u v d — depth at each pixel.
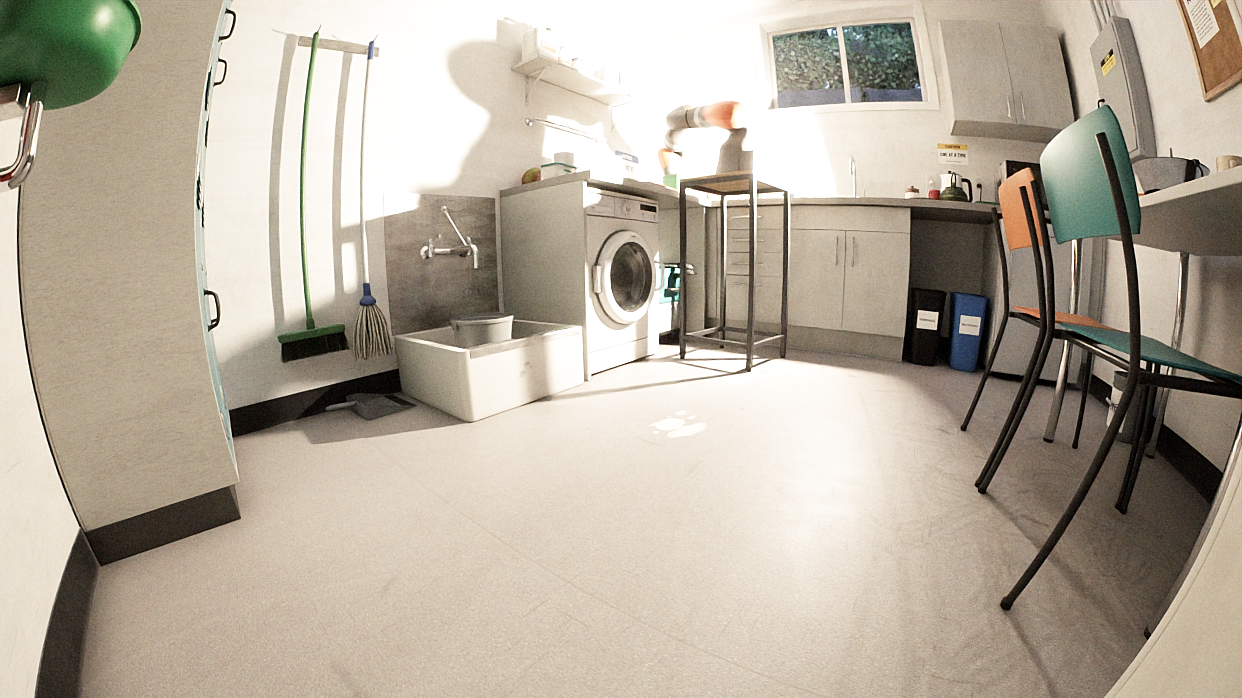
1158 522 0.432
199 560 0.518
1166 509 0.451
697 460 1.095
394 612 0.538
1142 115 0.618
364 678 0.402
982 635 0.408
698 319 2.704
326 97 1.192
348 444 1.149
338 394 1.466
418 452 1.127
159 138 0.434
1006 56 1.380
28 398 0.240
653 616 0.572
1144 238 0.580
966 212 1.698
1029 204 0.642
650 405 1.532
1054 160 0.465
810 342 2.406
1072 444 0.890
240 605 0.455
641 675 0.462
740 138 1.914
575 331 1.719
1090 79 0.982
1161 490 0.522
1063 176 0.446
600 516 0.850
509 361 1.464
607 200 1.823
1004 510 0.693
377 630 0.494
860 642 0.469
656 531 0.795
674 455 1.129
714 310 2.688
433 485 0.950
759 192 2.127
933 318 1.913
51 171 0.232
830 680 0.416
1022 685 0.296
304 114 1.096
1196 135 0.363
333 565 0.618
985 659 0.365
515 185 2.055
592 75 2.143
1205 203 0.212
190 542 0.557
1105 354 0.414
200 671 0.299
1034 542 0.563
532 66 1.847
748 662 0.470
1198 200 0.220
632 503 0.899
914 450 1.051
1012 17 1.402
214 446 0.641
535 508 0.876
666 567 0.687
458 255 1.857
